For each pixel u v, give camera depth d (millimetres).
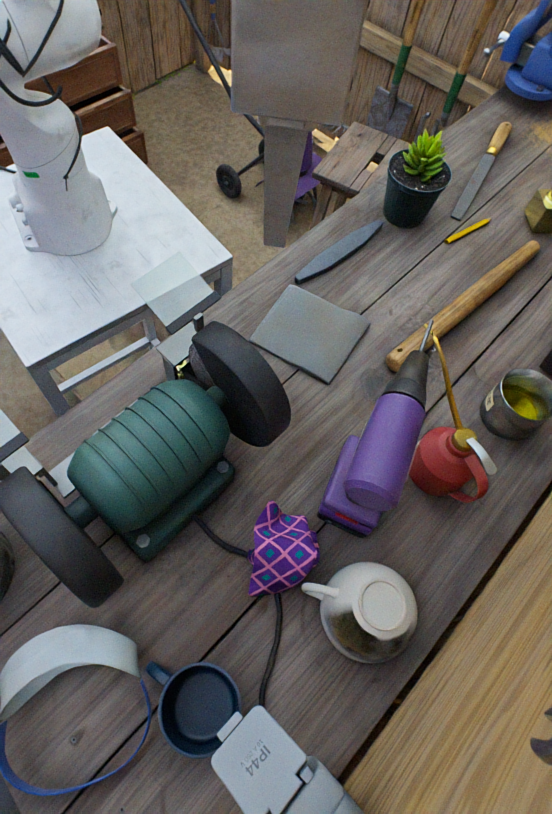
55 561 479
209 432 586
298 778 403
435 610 673
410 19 1766
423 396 580
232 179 2186
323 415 803
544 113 1226
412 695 538
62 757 578
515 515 741
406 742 456
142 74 2558
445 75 1875
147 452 555
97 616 650
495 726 349
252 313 894
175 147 2447
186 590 670
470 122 1194
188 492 681
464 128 1181
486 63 1796
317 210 1772
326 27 214
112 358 1707
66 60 690
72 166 803
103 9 2213
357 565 641
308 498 737
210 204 2273
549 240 1017
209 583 675
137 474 547
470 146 1150
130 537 650
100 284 895
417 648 650
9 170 1015
